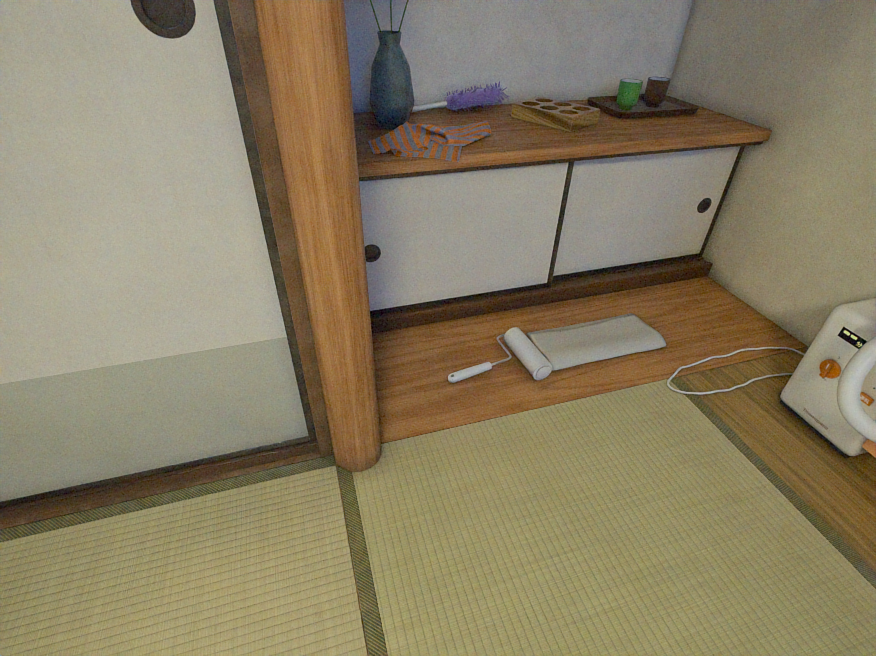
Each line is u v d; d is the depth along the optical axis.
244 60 0.588
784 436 1.119
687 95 1.641
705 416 1.159
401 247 1.282
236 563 0.860
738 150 1.465
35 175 0.637
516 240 1.379
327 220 0.674
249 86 0.605
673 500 0.976
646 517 0.945
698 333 1.421
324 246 0.698
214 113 0.656
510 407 1.173
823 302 1.318
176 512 0.938
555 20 1.470
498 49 1.471
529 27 1.460
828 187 1.256
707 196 1.537
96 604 0.802
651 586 0.839
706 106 1.575
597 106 1.528
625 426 1.130
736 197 1.524
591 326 1.415
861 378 0.877
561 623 0.790
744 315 1.498
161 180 0.685
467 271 1.392
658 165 1.411
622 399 1.201
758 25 1.363
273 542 0.893
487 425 1.127
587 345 1.331
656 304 1.539
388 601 0.814
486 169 1.222
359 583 0.836
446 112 1.474
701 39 1.551
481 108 1.521
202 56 0.615
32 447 0.881
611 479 1.013
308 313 0.814
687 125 1.399
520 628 0.783
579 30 1.508
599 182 1.385
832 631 0.786
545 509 0.955
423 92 1.481
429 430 1.112
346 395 0.881
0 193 0.637
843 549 0.897
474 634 0.775
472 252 1.358
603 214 1.457
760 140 1.383
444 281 1.389
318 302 0.762
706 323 1.461
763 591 0.835
